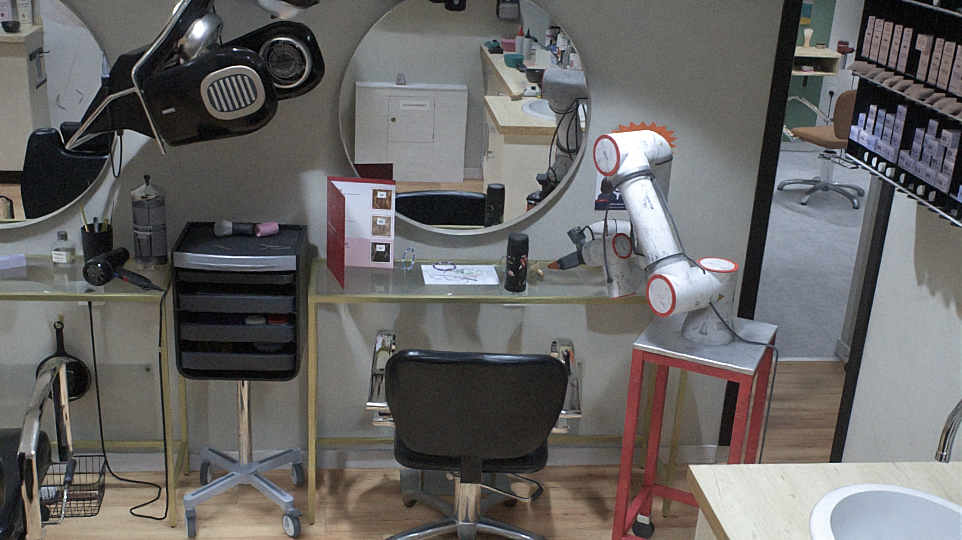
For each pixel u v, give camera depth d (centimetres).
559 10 342.2
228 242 337.4
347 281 366.0
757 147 366.4
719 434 404.7
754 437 331.7
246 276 326.7
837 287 589.7
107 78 286.9
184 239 338.6
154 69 291.0
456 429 305.3
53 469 376.4
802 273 607.1
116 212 348.2
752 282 382.7
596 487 388.1
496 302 336.3
